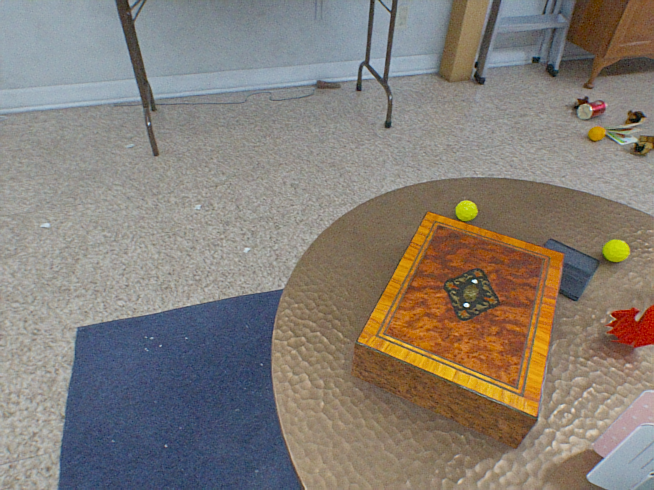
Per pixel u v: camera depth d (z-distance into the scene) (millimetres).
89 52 2063
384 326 630
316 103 2280
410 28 2418
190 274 1402
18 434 1027
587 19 2422
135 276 1389
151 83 2217
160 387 1115
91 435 1024
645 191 1802
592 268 841
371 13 2063
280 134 2044
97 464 979
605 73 2677
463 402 584
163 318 1269
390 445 592
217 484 957
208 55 2217
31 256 1438
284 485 959
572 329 739
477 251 747
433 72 2602
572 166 1921
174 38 2125
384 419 618
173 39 2126
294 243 1519
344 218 929
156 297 1331
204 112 2175
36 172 1773
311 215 1630
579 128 2169
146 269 1412
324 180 1791
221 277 1397
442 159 1931
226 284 1376
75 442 1012
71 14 1949
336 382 657
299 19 2228
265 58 2305
